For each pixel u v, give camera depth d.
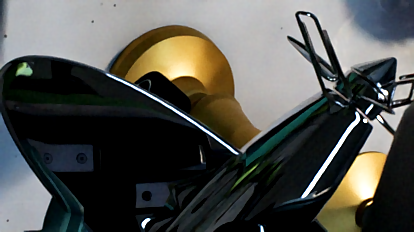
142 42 0.459
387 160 0.081
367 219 0.078
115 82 0.207
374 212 0.077
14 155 0.447
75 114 0.207
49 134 0.208
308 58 0.224
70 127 0.208
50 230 0.205
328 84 0.538
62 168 0.211
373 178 0.341
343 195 0.336
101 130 0.209
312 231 0.224
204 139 0.213
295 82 0.524
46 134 0.208
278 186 0.207
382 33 0.547
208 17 0.481
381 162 0.343
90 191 0.213
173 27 0.468
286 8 0.505
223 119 0.419
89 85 0.206
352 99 0.207
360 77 0.210
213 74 0.474
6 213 0.455
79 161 0.211
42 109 0.206
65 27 0.441
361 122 0.209
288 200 0.207
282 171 0.207
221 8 0.483
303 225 0.211
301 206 0.209
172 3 0.467
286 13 0.506
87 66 0.205
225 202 0.210
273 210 0.207
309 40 0.217
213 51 0.473
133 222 0.217
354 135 0.209
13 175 0.450
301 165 0.207
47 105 0.206
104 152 0.211
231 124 0.415
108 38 0.454
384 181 0.078
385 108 0.190
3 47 0.428
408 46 0.562
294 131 0.210
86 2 0.442
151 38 0.460
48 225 0.209
